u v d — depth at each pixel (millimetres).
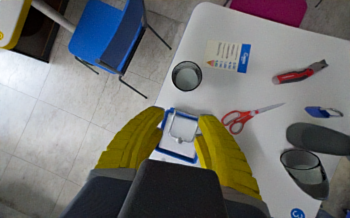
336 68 429
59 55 1351
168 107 479
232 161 95
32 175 1351
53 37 1338
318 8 1124
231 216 58
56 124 1339
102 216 53
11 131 1383
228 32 463
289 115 438
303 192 431
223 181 80
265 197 441
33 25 1153
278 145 440
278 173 438
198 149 158
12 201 1363
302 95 436
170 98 479
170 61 1237
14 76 1393
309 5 1131
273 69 446
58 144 1332
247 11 743
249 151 448
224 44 462
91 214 53
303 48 439
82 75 1322
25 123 1371
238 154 102
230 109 457
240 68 455
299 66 439
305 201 430
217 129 135
